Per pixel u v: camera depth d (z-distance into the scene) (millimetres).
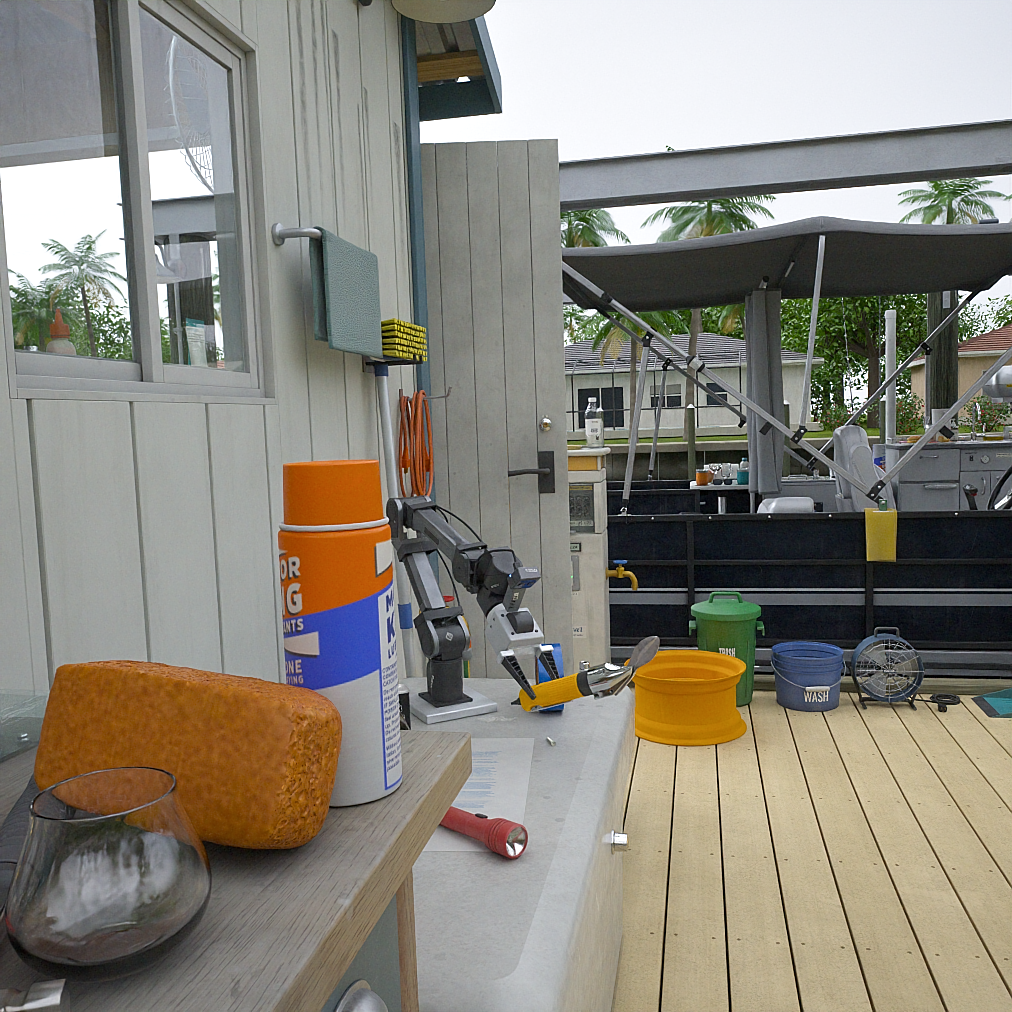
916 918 2106
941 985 1859
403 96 2540
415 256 2579
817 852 2438
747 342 5010
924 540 4401
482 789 1459
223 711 586
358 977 641
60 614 1145
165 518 1373
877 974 1903
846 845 2472
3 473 1055
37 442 1110
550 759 1578
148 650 1333
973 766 2981
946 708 3515
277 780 563
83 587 1188
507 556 1667
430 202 2792
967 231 4272
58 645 1140
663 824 2639
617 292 6520
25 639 1085
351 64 2156
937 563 4378
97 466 1220
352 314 1901
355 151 2172
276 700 579
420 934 1050
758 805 2744
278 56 1776
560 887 1152
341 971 523
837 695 3607
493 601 1663
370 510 670
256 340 1715
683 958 1984
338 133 2070
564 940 1046
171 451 1392
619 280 6021
